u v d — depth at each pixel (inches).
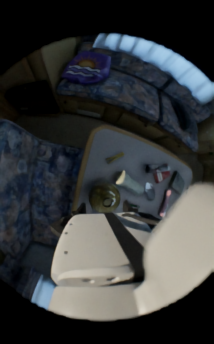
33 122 33.51
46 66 8.04
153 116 25.15
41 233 22.08
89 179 13.19
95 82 19.36
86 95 22.00
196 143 29.22
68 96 23.28
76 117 37.24
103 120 39.08
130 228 3.18
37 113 31.11
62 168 22.30
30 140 15.99
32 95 16.98
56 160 21.76
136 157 14.10
